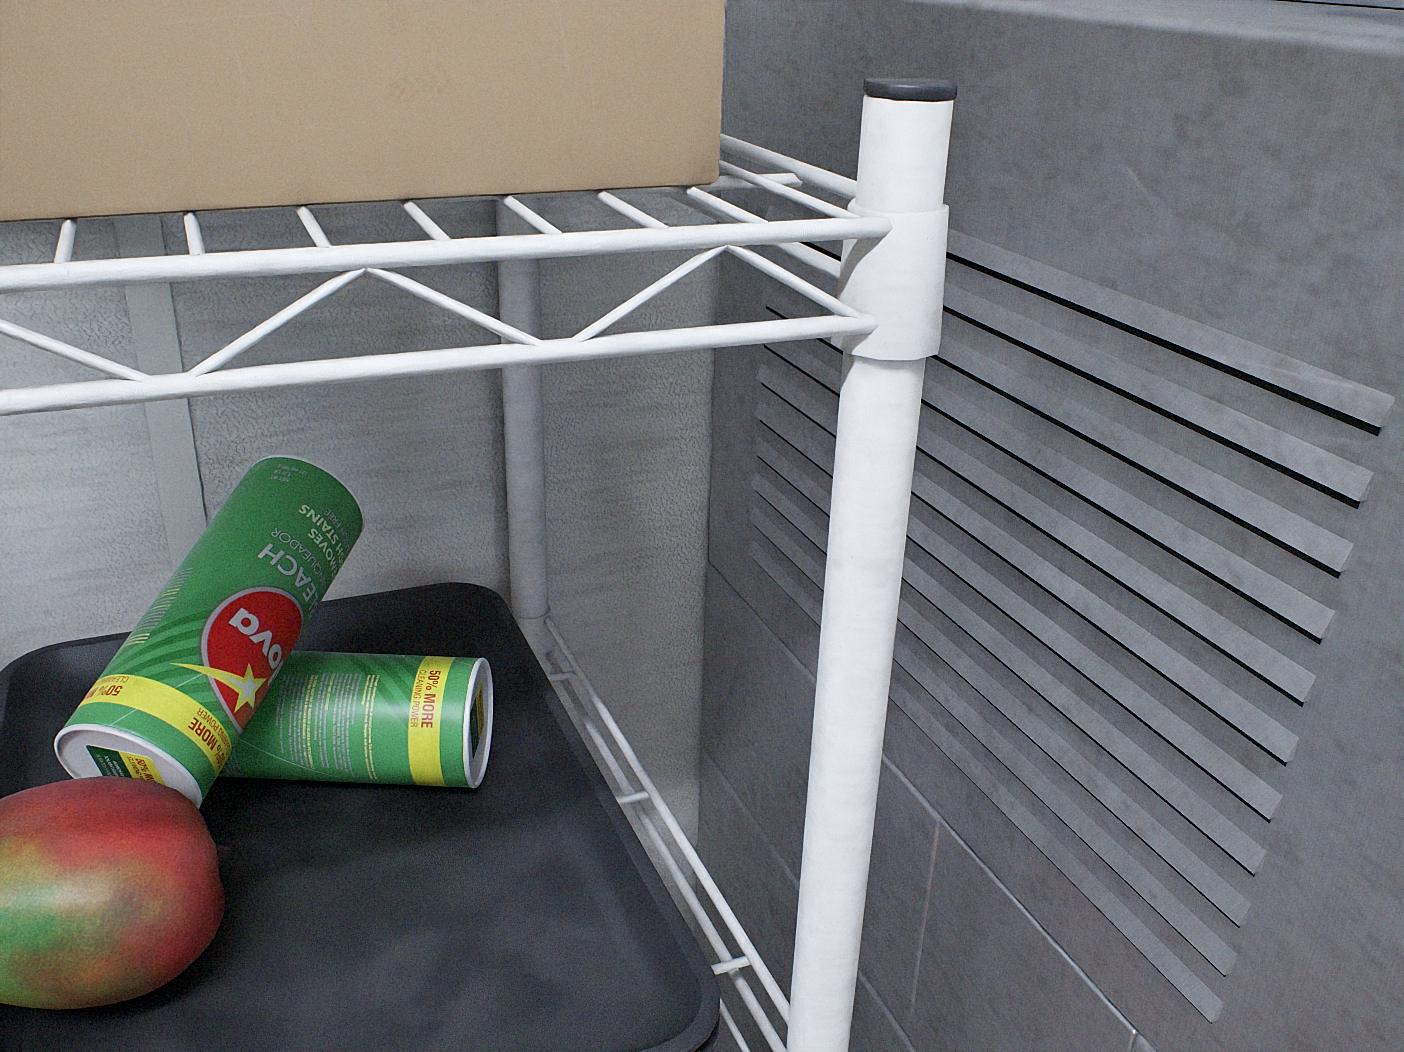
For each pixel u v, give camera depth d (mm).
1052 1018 572
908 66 571
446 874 584
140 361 707
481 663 647
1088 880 530
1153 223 442
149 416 721
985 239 536
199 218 690
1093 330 480
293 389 749
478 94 331
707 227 319
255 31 302
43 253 666
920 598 629
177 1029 495
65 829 473
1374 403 367
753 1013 572
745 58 725
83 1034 491
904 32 570
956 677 607
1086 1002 545
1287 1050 437
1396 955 389
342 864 587
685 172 364
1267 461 409
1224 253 414
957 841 629
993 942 610
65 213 301
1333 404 379
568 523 861
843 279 355
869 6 594
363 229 727
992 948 612
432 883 578
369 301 746
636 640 924
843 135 634
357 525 649
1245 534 423
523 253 301
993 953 611
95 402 277
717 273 828
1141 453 462
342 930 549
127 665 537
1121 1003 522
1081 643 514
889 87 327
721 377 825
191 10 294
